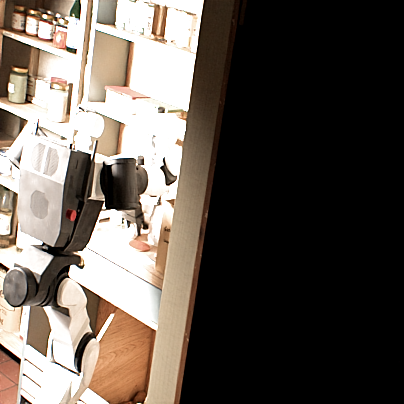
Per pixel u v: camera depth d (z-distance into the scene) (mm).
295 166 2435
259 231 2342
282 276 2558
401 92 3151
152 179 2661
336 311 3158
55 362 3001
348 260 3127
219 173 2068
